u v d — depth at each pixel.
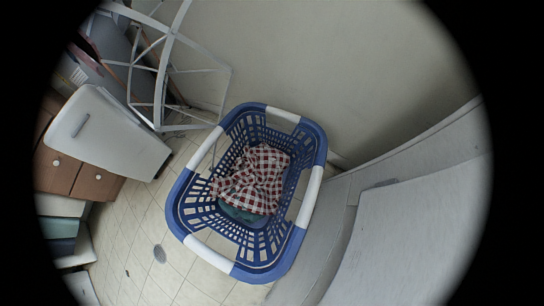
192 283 0.256
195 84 0.478
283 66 0.246
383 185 0.124
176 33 0.082
